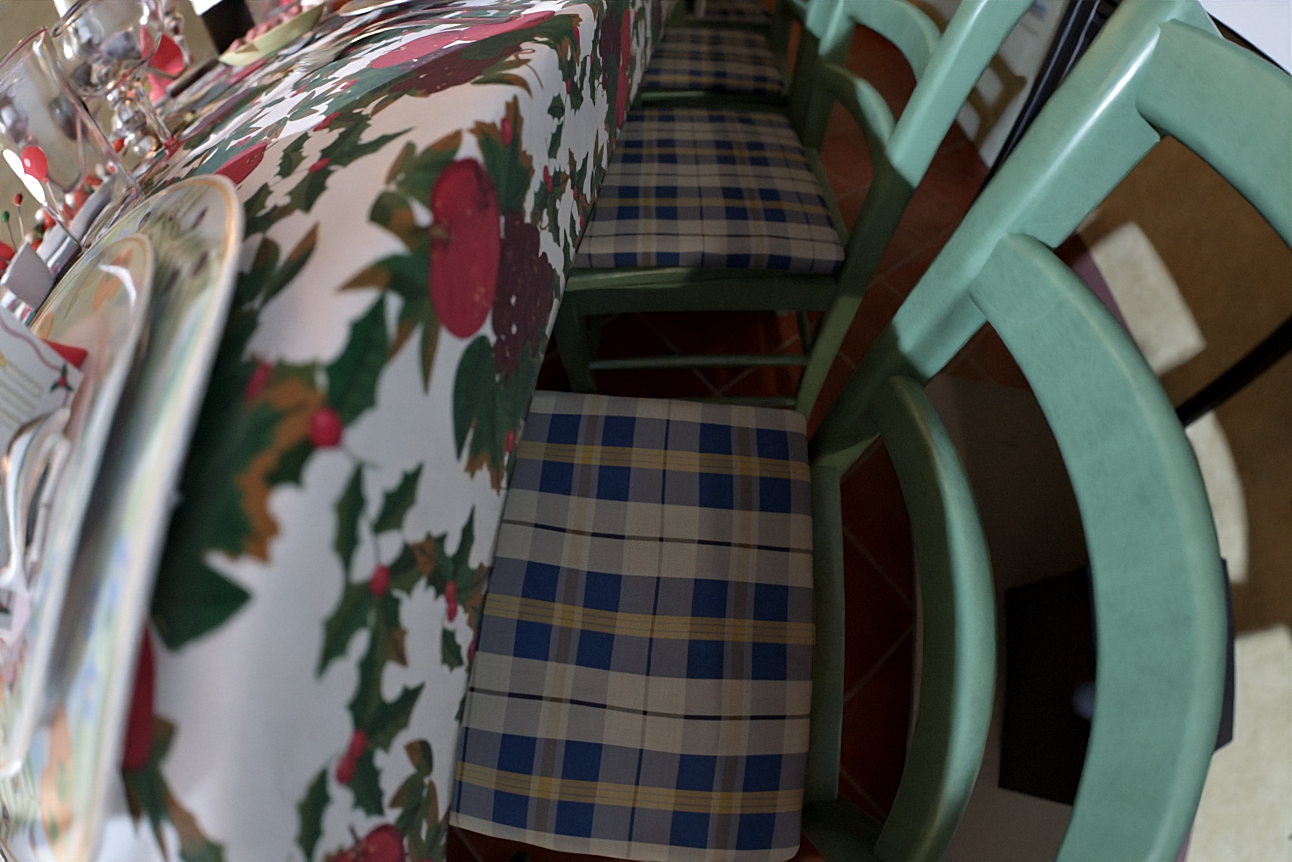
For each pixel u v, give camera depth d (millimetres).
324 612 88
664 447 374
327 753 82
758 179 536
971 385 708
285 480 78
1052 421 156
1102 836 72
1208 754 52
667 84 726
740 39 812
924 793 175
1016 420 679
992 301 183
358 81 173
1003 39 223
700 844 247
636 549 340
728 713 287
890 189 393
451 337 143
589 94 244
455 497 160
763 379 984
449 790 152
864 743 669
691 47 778
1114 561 116
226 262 76
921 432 251
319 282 97
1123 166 110
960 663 191
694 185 529
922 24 298
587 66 225
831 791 292
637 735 282
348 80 177
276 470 77
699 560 335
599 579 331
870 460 903
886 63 1977
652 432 380
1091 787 89
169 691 53
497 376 187
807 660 306
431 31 206
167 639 58
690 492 358
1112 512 120
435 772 141
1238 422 492
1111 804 76
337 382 91
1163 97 70
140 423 65
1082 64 96
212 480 74
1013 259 162
